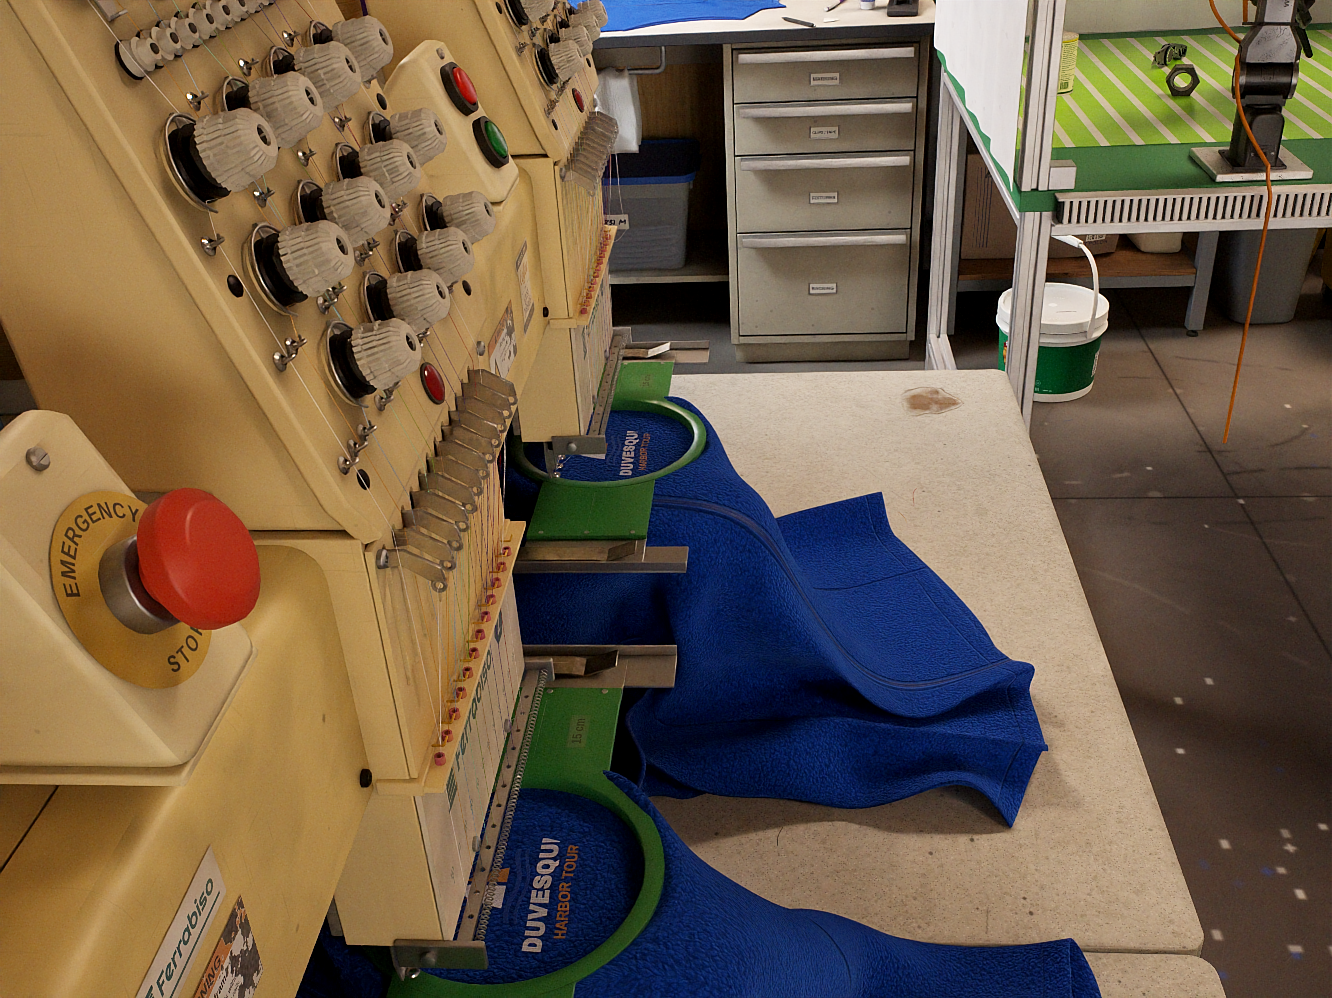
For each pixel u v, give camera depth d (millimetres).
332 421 484
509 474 1106
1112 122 2266
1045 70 1893
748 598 1075
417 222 622
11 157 428
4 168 430
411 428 546
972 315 3845
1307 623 2499
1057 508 2904
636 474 1106
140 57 425
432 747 573
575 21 1007
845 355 3619
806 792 1097
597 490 1064
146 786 386
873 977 913
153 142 428
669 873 711
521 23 898
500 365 819
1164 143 2144
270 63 517
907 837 1076
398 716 539
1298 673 2375
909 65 3175
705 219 4163
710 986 656
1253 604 2560
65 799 383
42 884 354
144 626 363
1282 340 3581
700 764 1080
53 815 377
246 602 364
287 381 462
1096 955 965
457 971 671
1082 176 2024
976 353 3619
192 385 467
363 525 488
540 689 771
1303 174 1948
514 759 722
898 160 3263
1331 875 1969
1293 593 2584
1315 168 1995
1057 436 3187
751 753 1092
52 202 435
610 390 1113
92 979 336
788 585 1088
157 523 347
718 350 3732
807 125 3269
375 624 515
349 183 507
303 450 467
